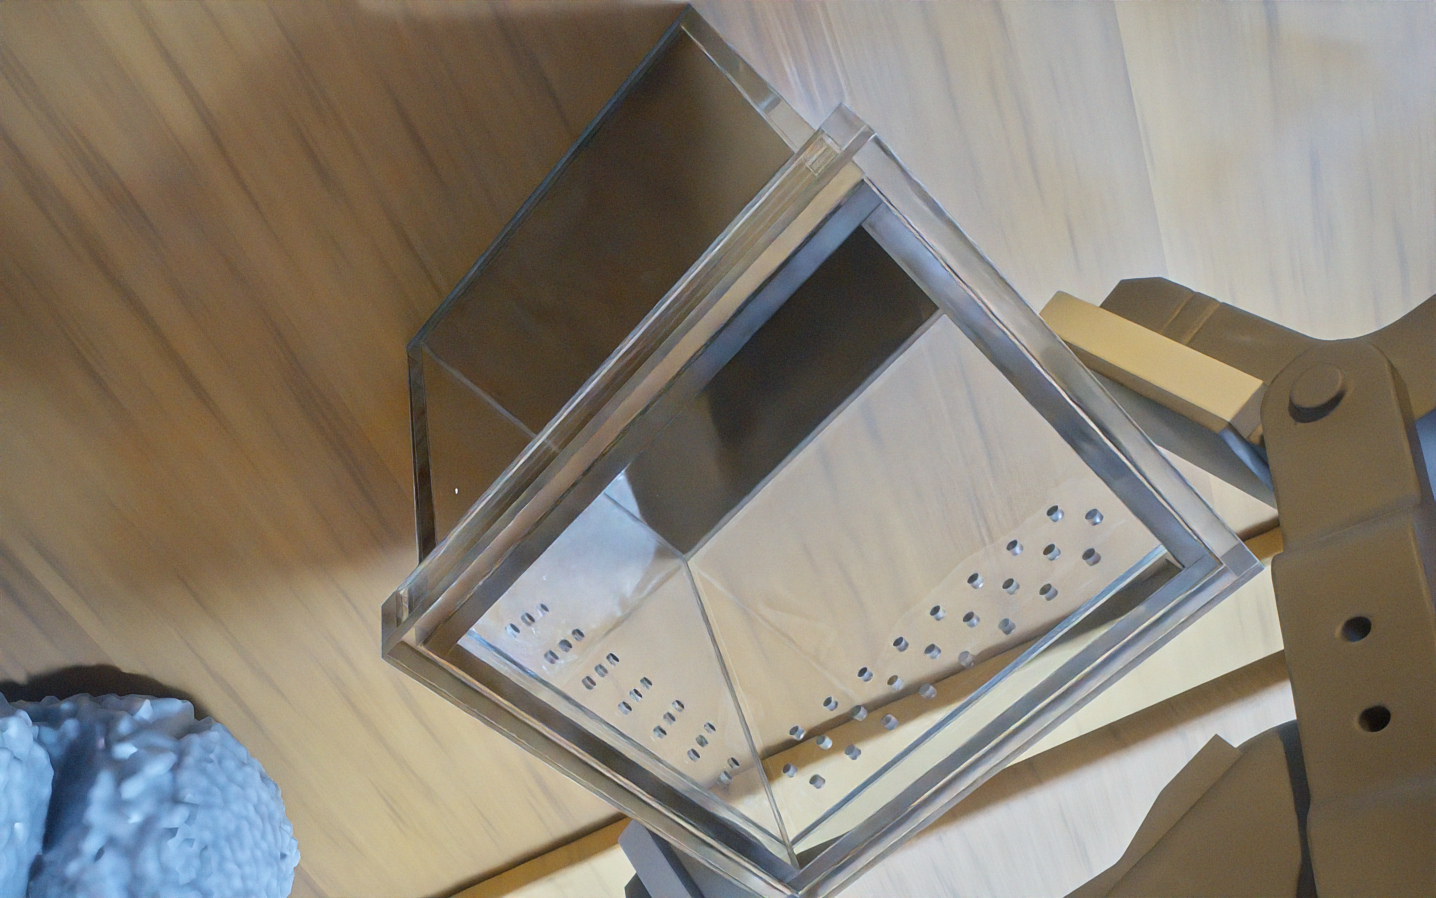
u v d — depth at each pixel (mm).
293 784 294
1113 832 305
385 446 245
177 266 222
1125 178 227
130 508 248
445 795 300
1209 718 287
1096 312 160
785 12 206
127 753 252
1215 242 236
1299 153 227
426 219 221
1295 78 220
